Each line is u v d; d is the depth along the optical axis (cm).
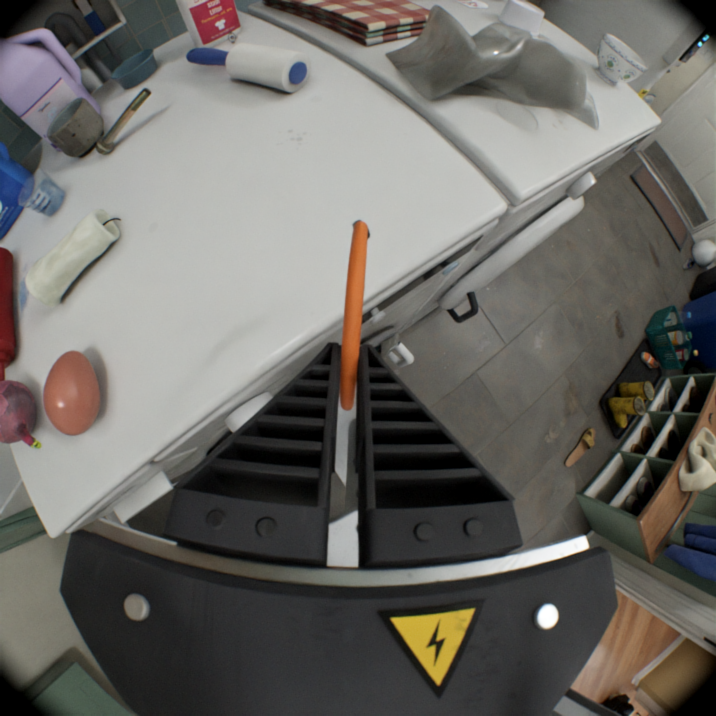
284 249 23.6
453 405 120.4
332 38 27.8
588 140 26.7
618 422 116.4
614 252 131.6
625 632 101.9
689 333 98.1
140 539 5.4
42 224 23.9
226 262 23.4
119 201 24.2
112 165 24.8
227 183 24.3
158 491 30.4
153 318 22.8
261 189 24.3
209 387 22.3
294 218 24.0
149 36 27.9
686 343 112.7
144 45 29.1
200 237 23.7
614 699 80.1
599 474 114.5
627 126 28.1
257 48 21.2
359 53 27.2
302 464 8.0
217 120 25.4
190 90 26.3
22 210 24.2
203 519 5.4
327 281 23.4
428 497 7.7
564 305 126.5
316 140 25.0
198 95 26.1
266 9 29.5
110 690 35.4
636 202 137.9
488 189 24.8
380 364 10.5
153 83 26.8
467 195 24.6
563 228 131.6
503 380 121.9
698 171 103.8
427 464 8.0
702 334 102.3
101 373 22.1
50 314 22.6
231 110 25.6
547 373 122.6
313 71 26.6
